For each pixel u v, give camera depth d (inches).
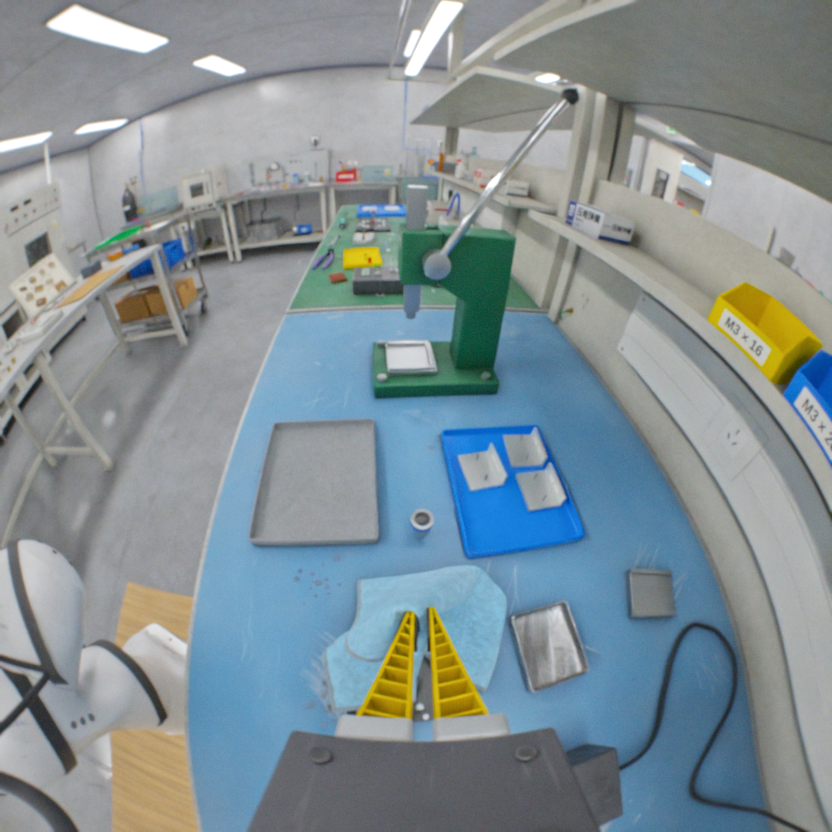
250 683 9.43
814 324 6.71
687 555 13.78
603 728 8.07
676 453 17.42
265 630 11.21
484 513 15.93
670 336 15.40
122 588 34.40
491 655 10.61
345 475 17.21
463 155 47.01
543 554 14.43
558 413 21.75
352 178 123.65
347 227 58.44
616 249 16.95
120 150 89.11
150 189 114.18
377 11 40.53
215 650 10.13
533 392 23.25
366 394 22.15
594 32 5.89
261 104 99.59
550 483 17.03
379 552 14.34
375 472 16.87
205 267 134.32
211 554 13.32
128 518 43.34
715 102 6.50
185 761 8.65
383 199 146.39
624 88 11.94
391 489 16.88
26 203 39.67
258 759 6.96
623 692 9.16
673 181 109.04
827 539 4.89
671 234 15.39
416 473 17.70
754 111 4.46
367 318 29.95
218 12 22.38
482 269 17.59
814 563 5.30
